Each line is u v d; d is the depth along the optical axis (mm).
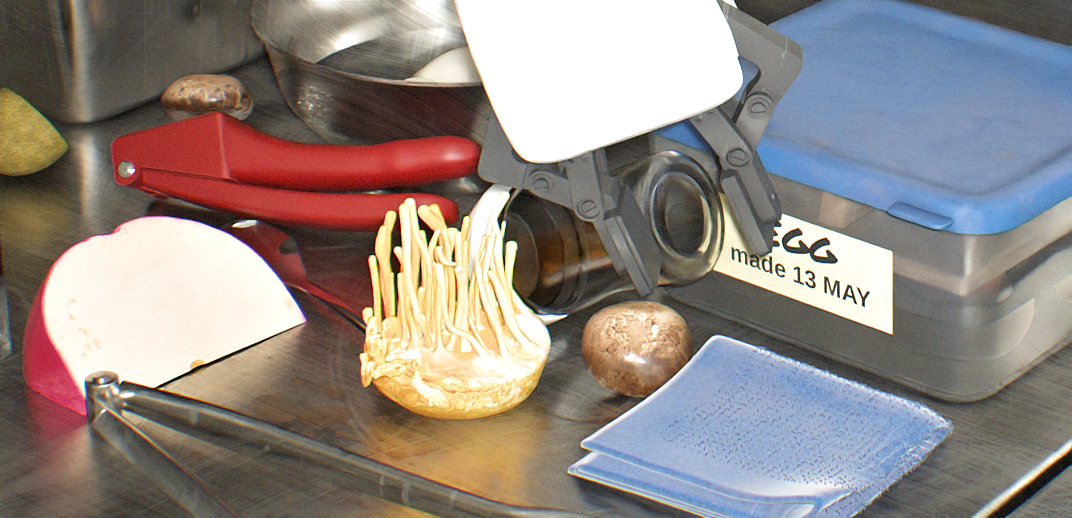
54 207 1379
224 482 1127
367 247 1345
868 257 1206
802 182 1206
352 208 1324
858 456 1137
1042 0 1383
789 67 1080
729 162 1091
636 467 1130
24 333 1248
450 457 1153
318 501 1115
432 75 1464
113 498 1112
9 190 1397
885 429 1157
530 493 1126
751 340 1262
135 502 1110
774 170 1215
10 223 1359
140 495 1115
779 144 1214
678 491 1112
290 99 1393
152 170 1353
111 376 1166
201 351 1225
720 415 1170
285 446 1123
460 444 1163
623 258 1106
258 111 1505
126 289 1215
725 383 1193
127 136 1360
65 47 1448
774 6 1488
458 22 1536
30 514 1098
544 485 1133
